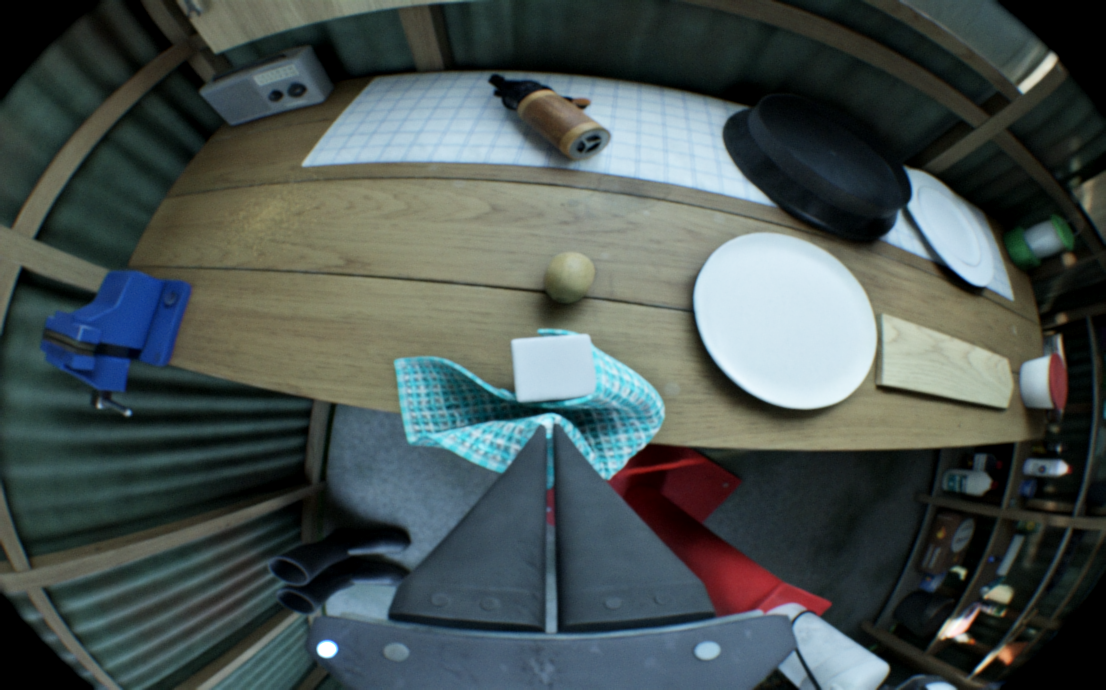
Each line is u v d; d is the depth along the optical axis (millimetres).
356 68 413
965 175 374
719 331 304
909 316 326
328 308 311
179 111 318
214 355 298
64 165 149
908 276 339
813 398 290
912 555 914
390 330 308
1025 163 213
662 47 357
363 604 964
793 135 329
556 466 146
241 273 318
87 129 152
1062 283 470
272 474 852
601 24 322
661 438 293
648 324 314
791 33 255
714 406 299
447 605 67
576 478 134
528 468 142
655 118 374
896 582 968
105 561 221
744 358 300
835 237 344
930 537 898
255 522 749
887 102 314
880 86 281
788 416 298
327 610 943
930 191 366
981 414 300
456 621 63
